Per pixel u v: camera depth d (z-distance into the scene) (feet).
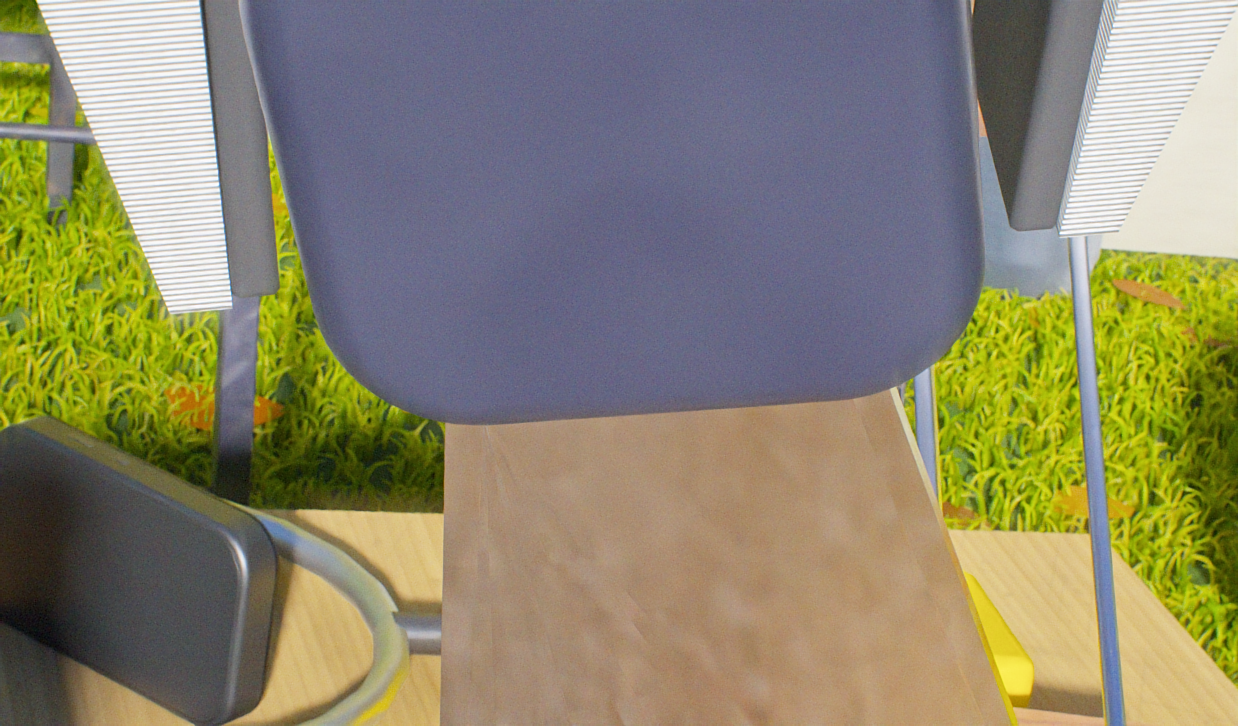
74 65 0.402
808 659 0.450
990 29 0.462
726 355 0.406
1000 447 10.576
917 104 0.381
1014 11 0.446
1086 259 0.783
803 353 0.406
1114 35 0.423
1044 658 3.371
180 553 2.930
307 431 9.982
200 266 0.440
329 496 9.437
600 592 0.443
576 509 0.434
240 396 7.816
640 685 0.454
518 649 0.451
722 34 0.375
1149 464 10.552
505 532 0.437
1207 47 0.428
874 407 0.420
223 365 7.779
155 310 10.672
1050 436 10.684
